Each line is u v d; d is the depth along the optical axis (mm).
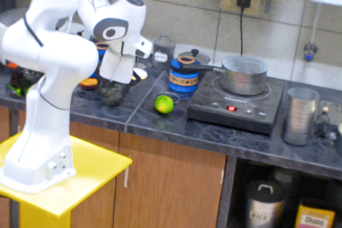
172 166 2352
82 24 2853
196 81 2553
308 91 2285
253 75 2393
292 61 2699
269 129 2289
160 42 2678
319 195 2756
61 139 1900
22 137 1895
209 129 2321
